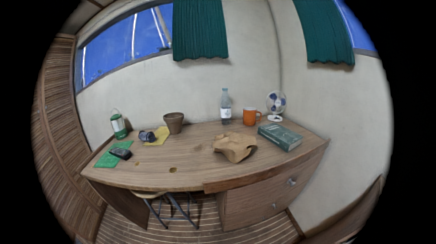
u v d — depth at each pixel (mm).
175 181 258
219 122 660
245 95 662
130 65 466
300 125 536
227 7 392
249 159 325
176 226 588
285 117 680
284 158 299
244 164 306
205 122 678
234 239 473
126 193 492
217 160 337
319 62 282
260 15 424
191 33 439
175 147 424
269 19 437
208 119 690
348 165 169
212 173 285
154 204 772
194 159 348
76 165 337
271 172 255
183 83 580
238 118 708
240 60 568
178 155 372
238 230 546
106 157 328
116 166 288
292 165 269
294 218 453
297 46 381
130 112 583
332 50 159
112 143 463
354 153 144
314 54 267
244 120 584
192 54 503
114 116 459
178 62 526
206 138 481
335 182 227
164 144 449
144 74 513
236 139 385
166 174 282
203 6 361
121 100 538
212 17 393
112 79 464
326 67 251
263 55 565
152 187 232
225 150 314
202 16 392
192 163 329
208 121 695
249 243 415
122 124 516
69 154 276
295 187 391
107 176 229
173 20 382
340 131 241
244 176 238
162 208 745
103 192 291
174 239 466
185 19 385
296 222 412
